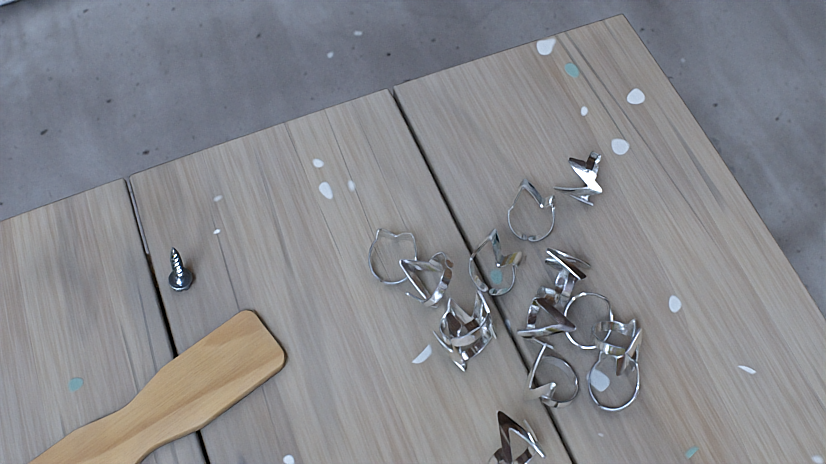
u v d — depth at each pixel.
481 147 0.463
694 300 0.420
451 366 0.403
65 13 1.690
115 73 1.612
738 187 0.452
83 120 1.557
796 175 1.506
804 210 1.470
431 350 0.407
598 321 0.414
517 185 0.452
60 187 1.486
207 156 0.460
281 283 0.423
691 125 0.472
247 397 0.395
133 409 0.387
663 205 0.446
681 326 0.413
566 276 0.421
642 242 0.436
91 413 0.390
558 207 0.445
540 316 0.415
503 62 0.493
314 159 0.459
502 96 0.480
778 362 0.403
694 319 0.415
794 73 1.624
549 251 0.406
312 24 1.670
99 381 0.397
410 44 1.646
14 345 0.406
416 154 0.461
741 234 0.438
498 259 0.406
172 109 1.569
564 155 0.461
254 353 0.401
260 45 1.644
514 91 0.482
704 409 0.392
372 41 1.649
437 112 0.475
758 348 0.407
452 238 0.436
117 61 1.626
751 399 0.394
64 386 0.396
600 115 0.475
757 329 0.412
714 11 1.700
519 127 0.470
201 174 0.454
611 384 0.399
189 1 1.702
